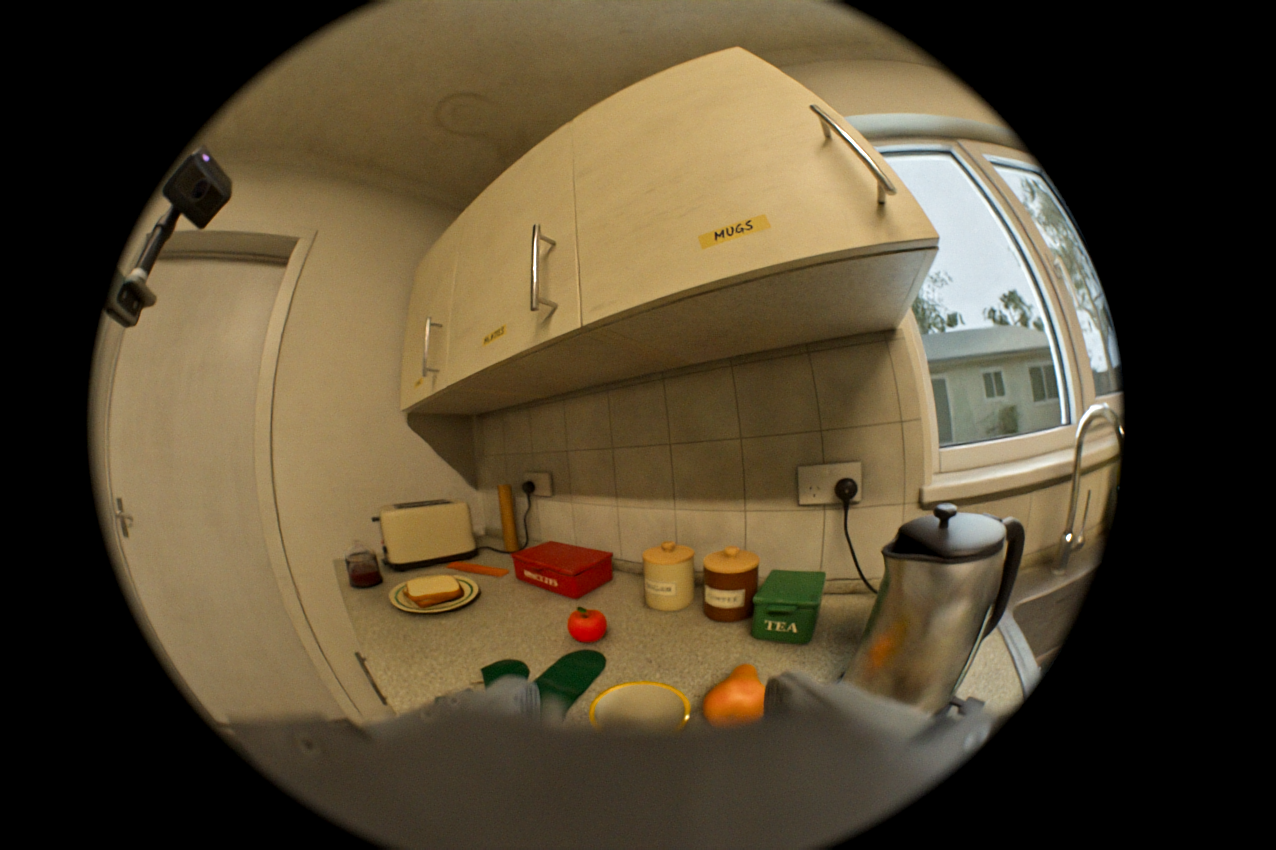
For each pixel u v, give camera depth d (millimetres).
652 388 673
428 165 835
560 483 846
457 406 917
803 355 477
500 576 677
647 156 325
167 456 272
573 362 553
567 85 557
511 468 992
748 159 239
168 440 283
